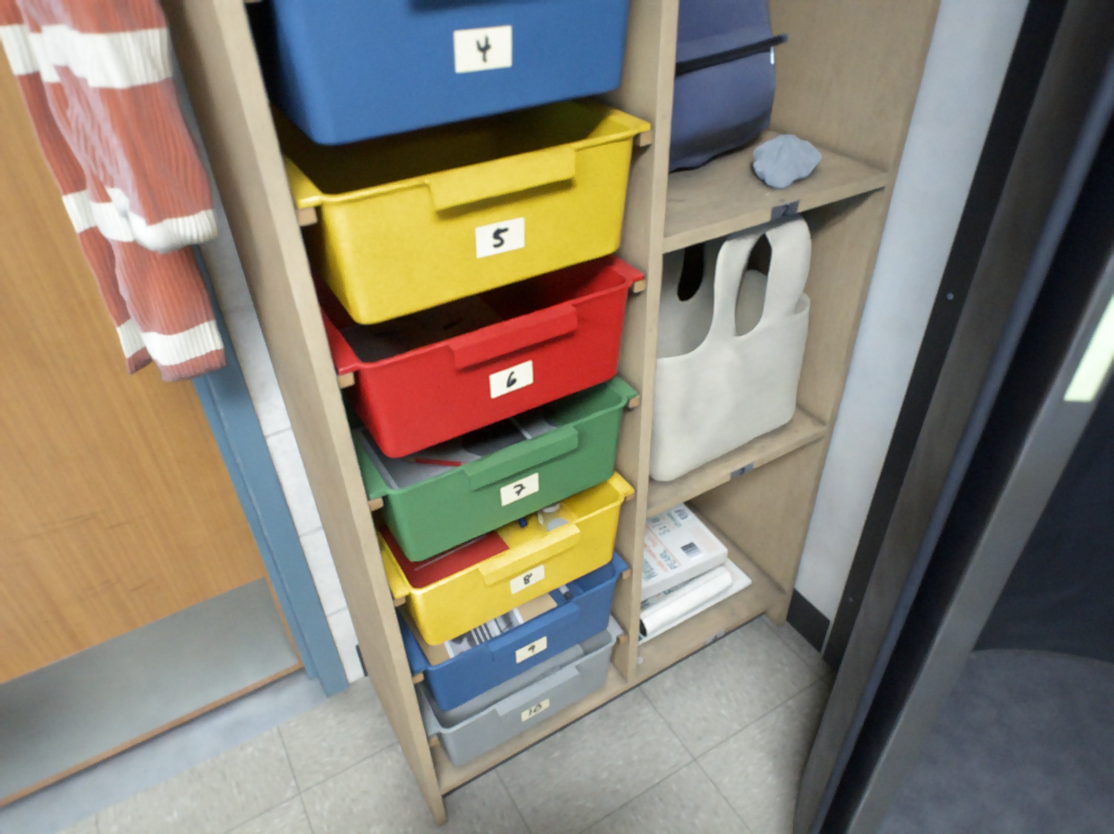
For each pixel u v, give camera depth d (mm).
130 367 825
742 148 1045
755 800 1266
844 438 1233
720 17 901
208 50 596
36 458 1010
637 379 939
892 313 1068
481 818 1255
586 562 1066
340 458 754
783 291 1010
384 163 923
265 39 610
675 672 1461
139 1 563
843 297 1097
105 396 1014
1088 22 493
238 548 1255
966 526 671
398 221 651
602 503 1085
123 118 577
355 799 1285
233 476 1142
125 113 576
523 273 754
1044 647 1457
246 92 543
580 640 1179
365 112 598
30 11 559
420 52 593
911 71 892
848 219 1042
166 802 1290
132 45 562
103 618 1192
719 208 884
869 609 896
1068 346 524
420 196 648
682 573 1457
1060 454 576
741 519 1517
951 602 693
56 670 1196
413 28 580
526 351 802
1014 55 807
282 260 630
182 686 1347
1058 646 1449
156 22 577
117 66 556
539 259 754
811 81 1018
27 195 853
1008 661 1455
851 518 1283
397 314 705
